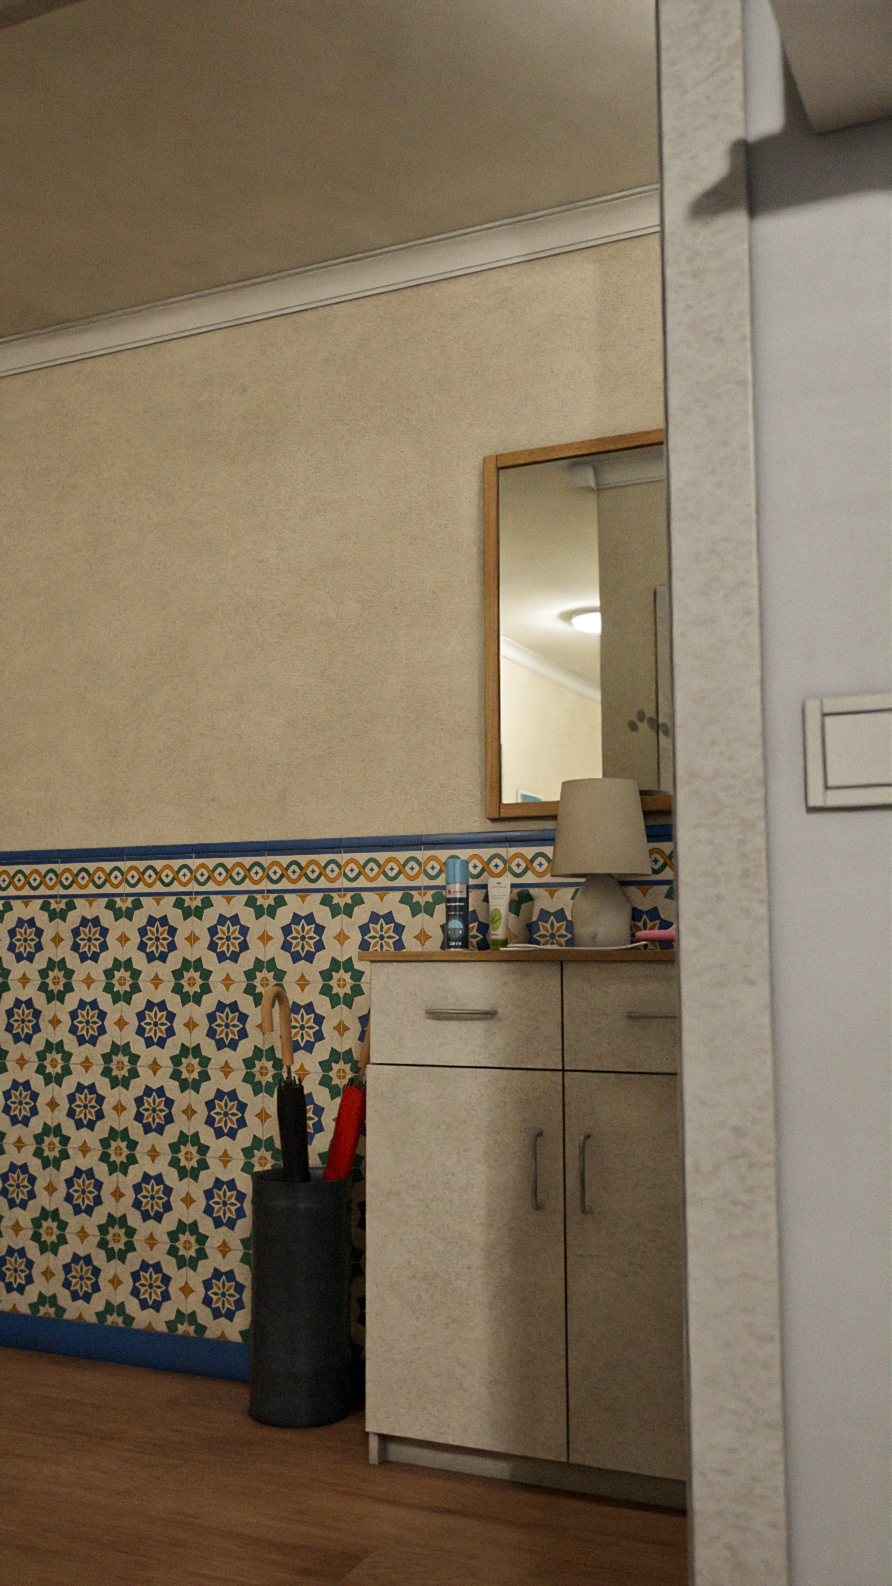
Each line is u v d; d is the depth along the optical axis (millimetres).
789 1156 1074
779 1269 1062
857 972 1067
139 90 2640
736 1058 1087
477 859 3057
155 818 3426
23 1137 3495
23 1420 2902
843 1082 1063
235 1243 3212
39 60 2550
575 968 2561
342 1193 2951
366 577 3246
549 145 2824
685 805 1124
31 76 2597
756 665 1112
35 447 3708
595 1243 2494
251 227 3141
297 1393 2858
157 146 2824
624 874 2882
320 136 2791
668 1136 2458
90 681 3552
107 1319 3337
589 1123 2520
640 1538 2311
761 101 1169
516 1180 2567
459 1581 2156
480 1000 2632
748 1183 1074
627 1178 2481
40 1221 3448
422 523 3198
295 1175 2907
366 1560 2231
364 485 3273
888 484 1094
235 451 3436
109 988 3431
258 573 3372
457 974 2657
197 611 3436
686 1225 1092
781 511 1127
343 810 3209
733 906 1100
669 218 1181
